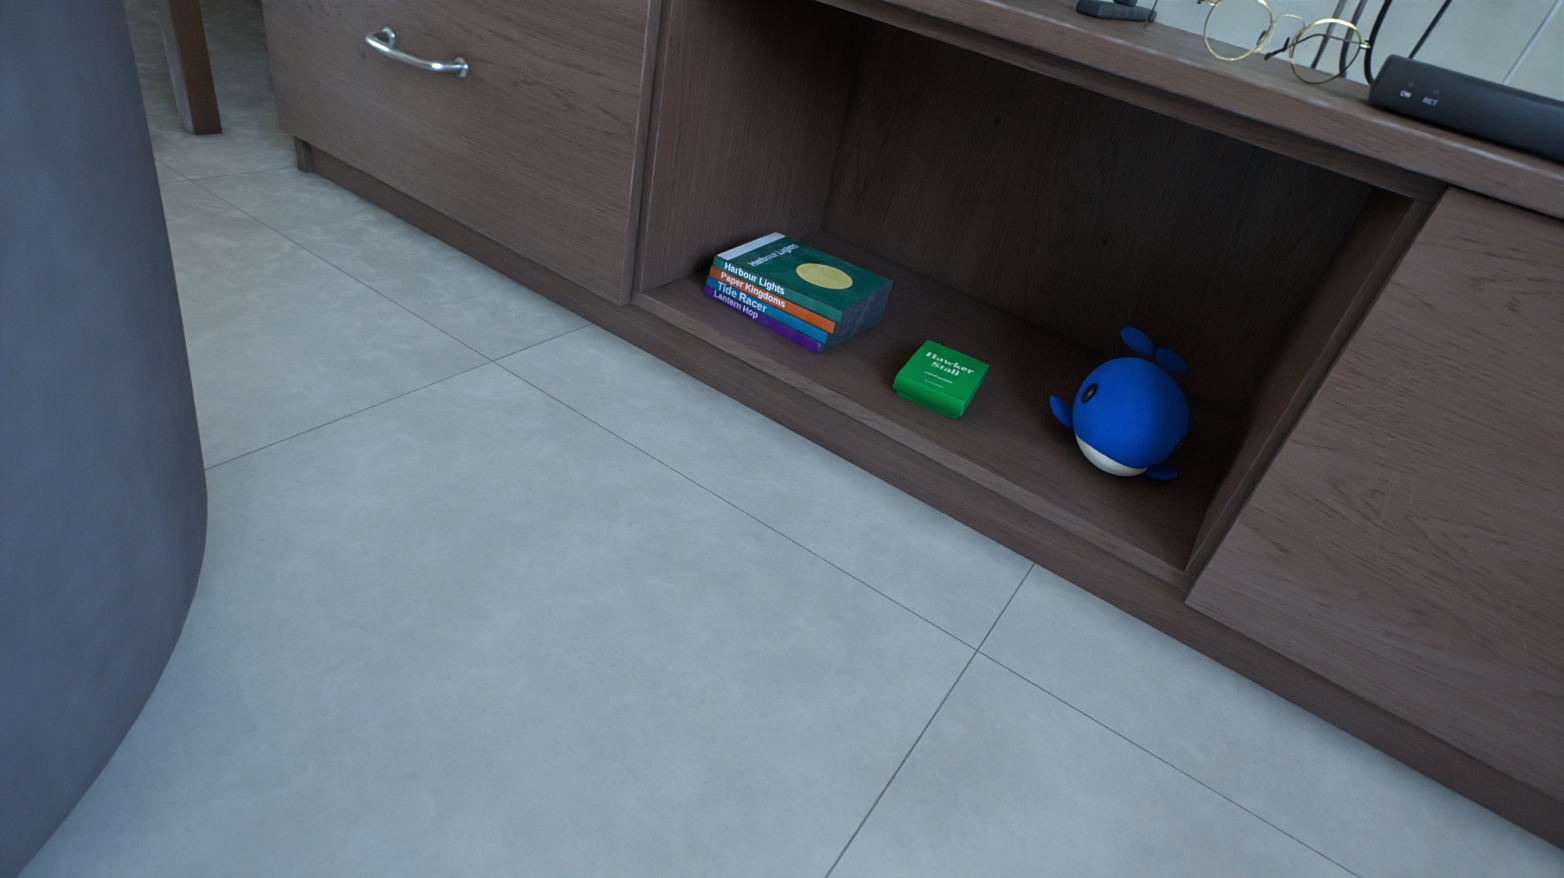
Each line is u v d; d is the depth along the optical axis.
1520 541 0.575
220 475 0.686
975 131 1.077
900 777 0.593
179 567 0.450
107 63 0.344
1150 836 0.597
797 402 0.910
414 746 0.531
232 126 1.297
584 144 0.883
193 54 1.186
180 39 1.165
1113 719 0.682
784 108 1.025
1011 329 1.102
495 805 0.512
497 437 0.808
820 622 0.701
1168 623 0.779
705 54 0.857
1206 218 0.975
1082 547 0.796
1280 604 0.682
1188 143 0.954
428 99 0.983
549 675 0.599
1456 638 0.621
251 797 0.483
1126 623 0.786
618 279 0.934
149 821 0.460
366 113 1.054
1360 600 0.647
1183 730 0.689
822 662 0.666
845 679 0.656
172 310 0.435
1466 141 0.528
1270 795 0.652
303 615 0.593
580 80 0.852
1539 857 0.660
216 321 0.862
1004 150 1.067
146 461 0.396
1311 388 0.625
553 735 0.560
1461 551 0.596
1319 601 0.665
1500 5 0.870
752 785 0.563
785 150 1.072
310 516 0.671
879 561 0.782
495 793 0.518
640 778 0.549
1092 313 1.090
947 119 1.090
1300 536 0.653
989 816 0.582
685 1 0.797
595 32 0.818
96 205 0.334
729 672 0.637
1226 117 0.586
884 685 0.660
